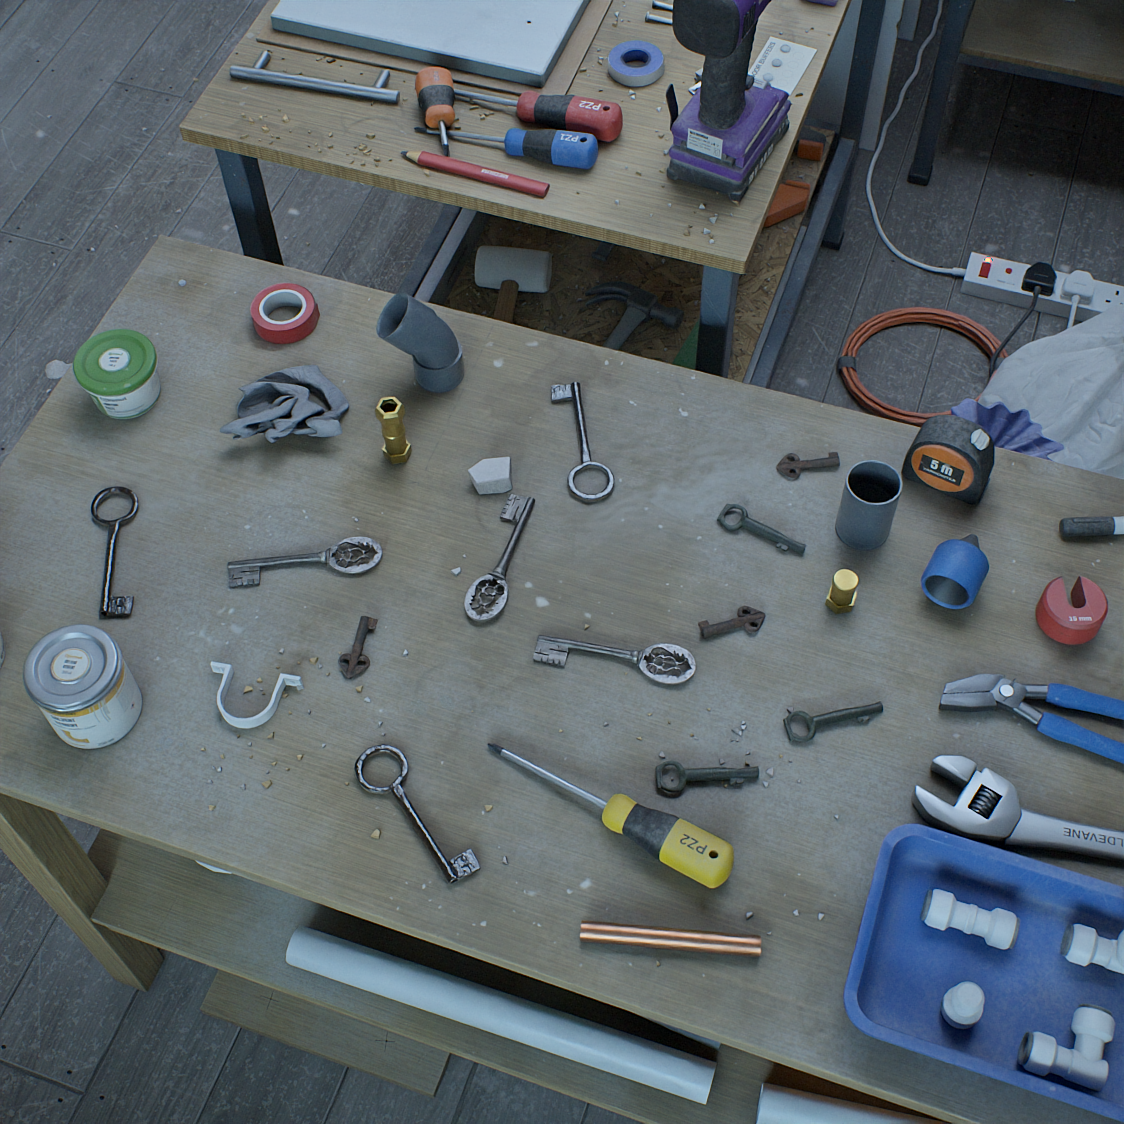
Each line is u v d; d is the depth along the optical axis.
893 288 2.408
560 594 1.259
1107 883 1.075
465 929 1.103
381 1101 1.738
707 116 1.343
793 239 2.137
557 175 1.419
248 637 1.244
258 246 1.620
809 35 1.521
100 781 1.175
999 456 1.327
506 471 1.309
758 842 1.135
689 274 2.105
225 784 1.171
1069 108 2.629
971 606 1.244
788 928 1.098
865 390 2.268
